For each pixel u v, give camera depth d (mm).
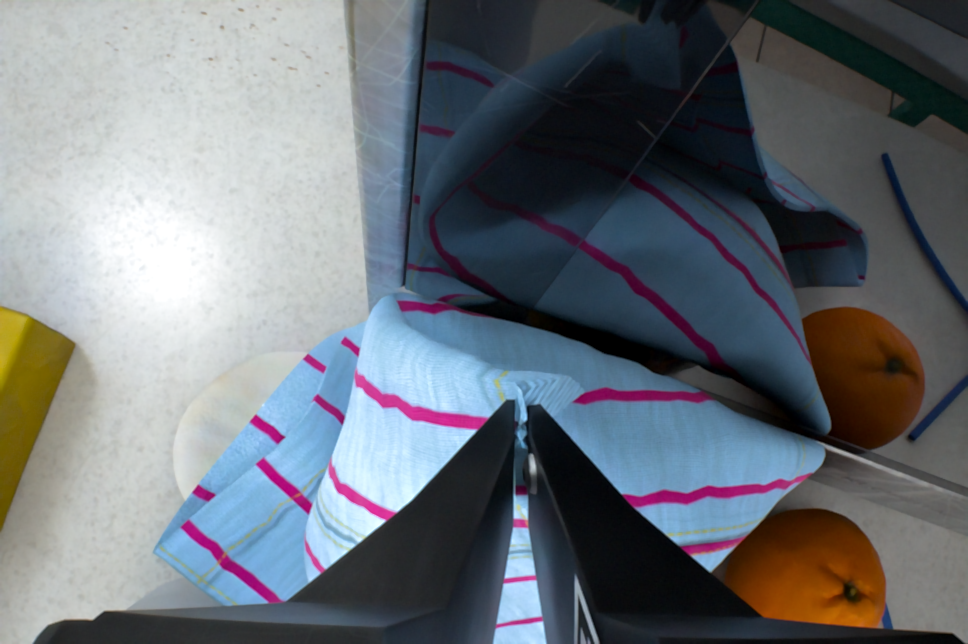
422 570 76
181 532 217
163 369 275
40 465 260
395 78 119
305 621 52
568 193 137
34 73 300
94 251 283
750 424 209
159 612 54
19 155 290
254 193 299
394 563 77
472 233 170
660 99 103
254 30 319
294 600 71
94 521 257
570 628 83
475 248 178
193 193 295
